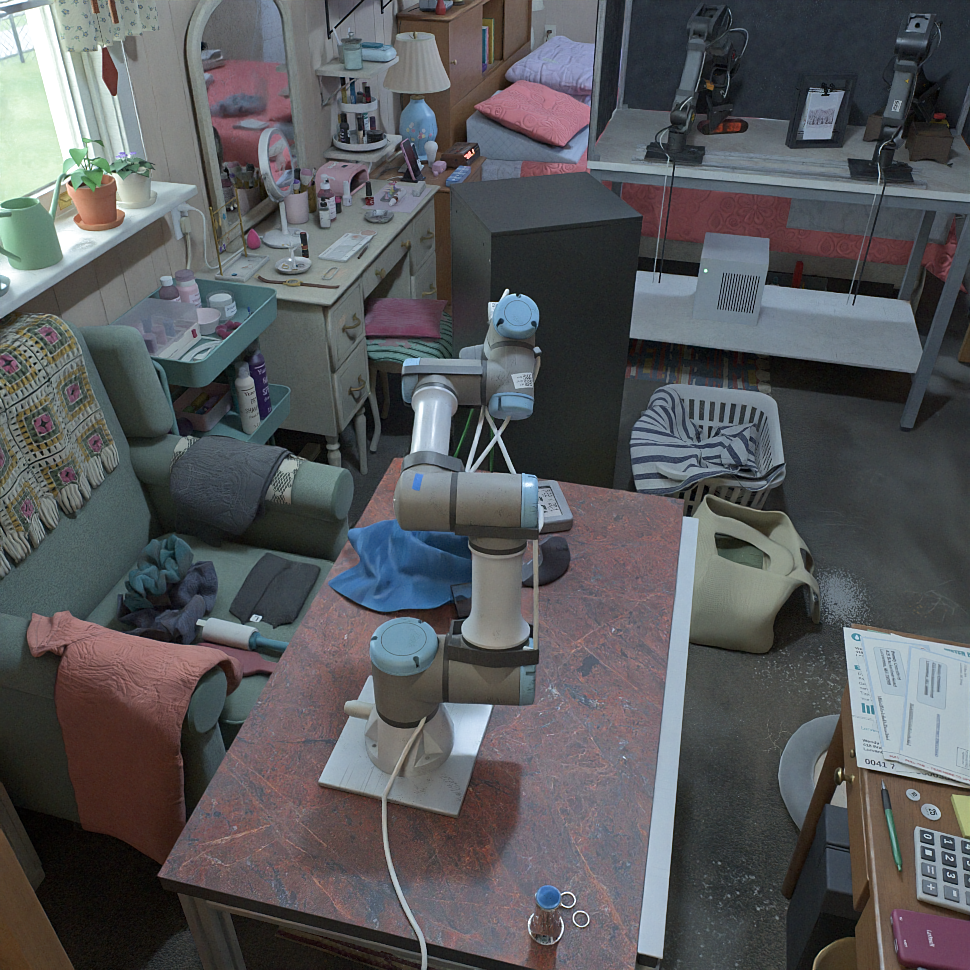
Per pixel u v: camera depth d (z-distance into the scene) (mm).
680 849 1976
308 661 1449
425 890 1142
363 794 1248
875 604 2600
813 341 3408
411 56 3569
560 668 1442
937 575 2702
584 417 2595
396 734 1239
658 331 3463
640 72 3527
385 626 1215
